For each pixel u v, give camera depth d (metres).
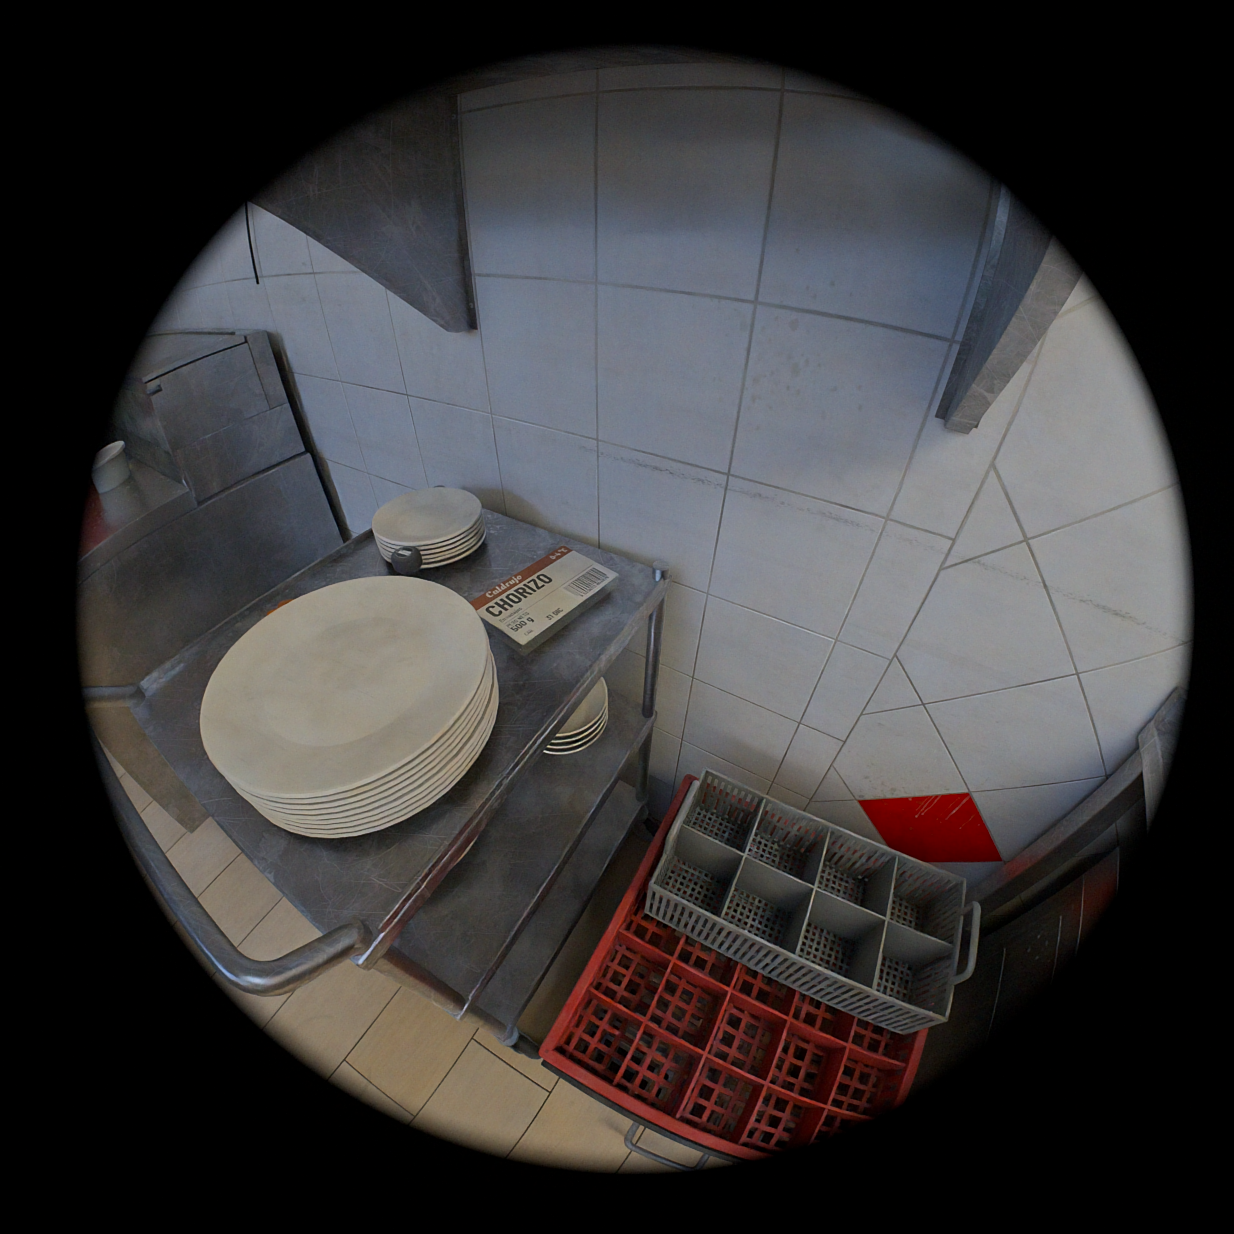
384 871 0.389
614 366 0.617
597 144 0.466
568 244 0.549
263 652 0.455
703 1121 0.574
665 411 0.620
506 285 0.619
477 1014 0.616
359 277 0.727
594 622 0.629
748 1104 0.578
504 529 0.786
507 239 0.579
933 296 0.413
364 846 0.403
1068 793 0.633
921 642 0.627
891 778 0.795
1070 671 0.541
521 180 0.525
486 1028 0.679
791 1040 0.657
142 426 0.826
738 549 0.687
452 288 0.624
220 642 0.575
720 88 0.383
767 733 0.883
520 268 0.595
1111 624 0.485
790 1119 0.569
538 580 0.655
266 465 0.983
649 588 0.686
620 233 0.515
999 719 0.630
